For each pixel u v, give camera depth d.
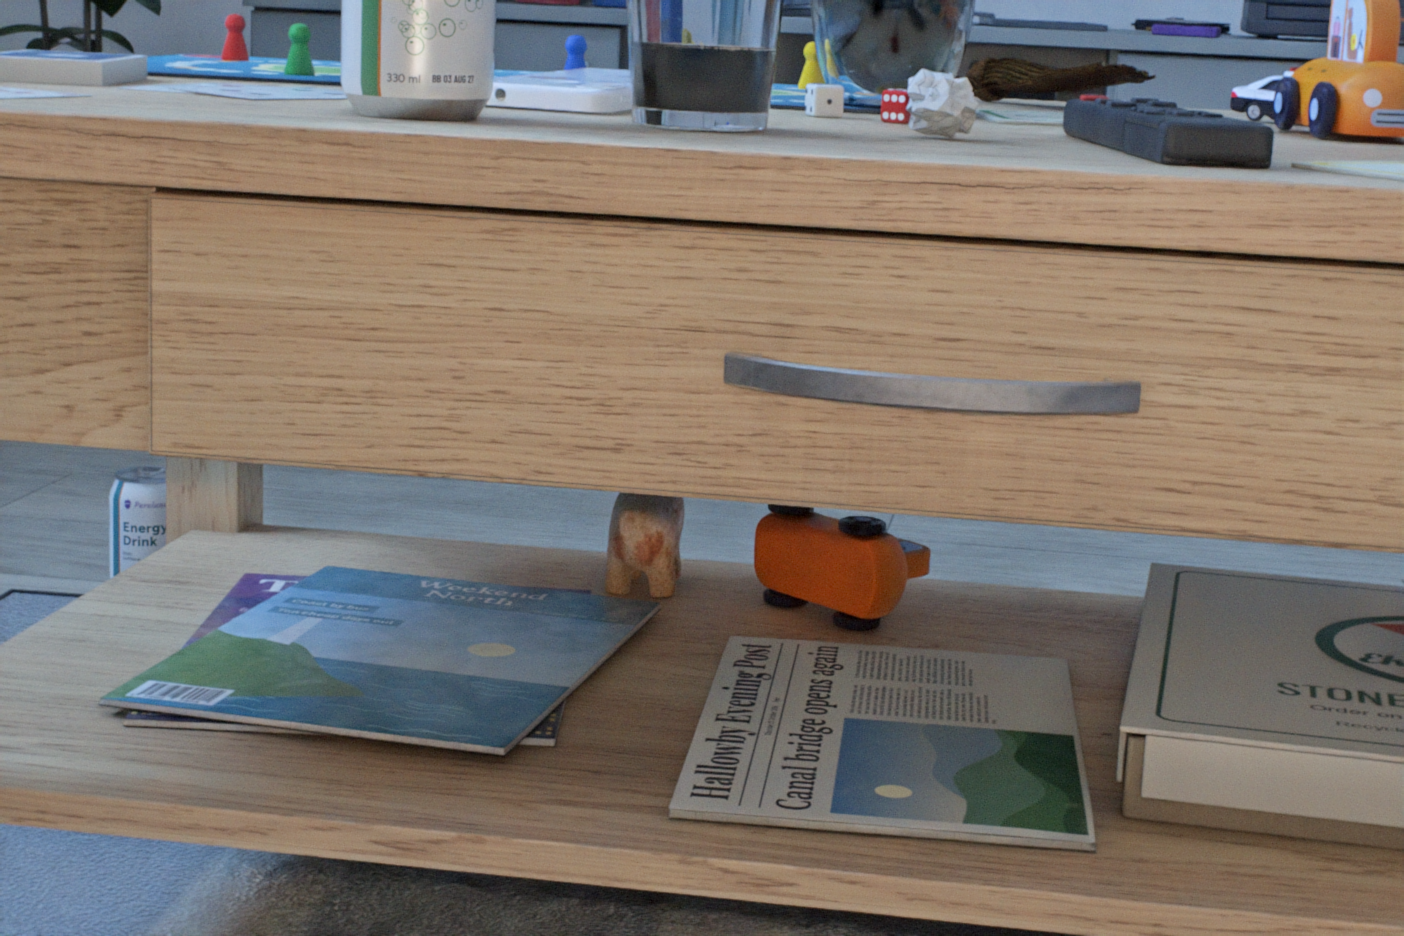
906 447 0.936
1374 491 0.911
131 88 1.127
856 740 1.153
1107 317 0.914
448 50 0.996
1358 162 0.982
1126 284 0.911
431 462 0.968
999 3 3.120
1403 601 1.314
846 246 0.924
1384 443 0.907
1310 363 0.906
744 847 1.021
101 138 0.955
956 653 1.313
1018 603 1.450
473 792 1.073
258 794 1.058
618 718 1.190
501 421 0.960
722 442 0.948
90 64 1.142
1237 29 3.081
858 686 1.242
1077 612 1.435
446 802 1.059
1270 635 1.230
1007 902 0.990
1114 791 1.115
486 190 0.934
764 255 0.930
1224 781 1.061
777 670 1.265
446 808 1.051
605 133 0.977
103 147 0.955
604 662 1.267
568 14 2.792
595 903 1.313
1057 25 2.777
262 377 0.972
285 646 1.252
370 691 1.182
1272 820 1.064
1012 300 0.919
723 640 1.338
